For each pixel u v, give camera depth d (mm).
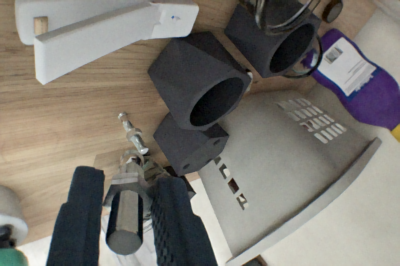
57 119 271
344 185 361
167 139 396
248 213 462
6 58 185
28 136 261
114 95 299
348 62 484
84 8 176
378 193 669
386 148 640
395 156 626
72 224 67
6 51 180
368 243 702
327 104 738
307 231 843
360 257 723
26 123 247
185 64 269
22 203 341
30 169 301
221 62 266
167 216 83
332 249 787
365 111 465
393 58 592
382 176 657
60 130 286
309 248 845
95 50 173
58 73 155
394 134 451
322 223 802
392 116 442
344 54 487
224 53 279
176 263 68
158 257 84
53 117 265
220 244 1145
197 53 271
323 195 359
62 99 255
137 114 354
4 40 173
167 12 213
